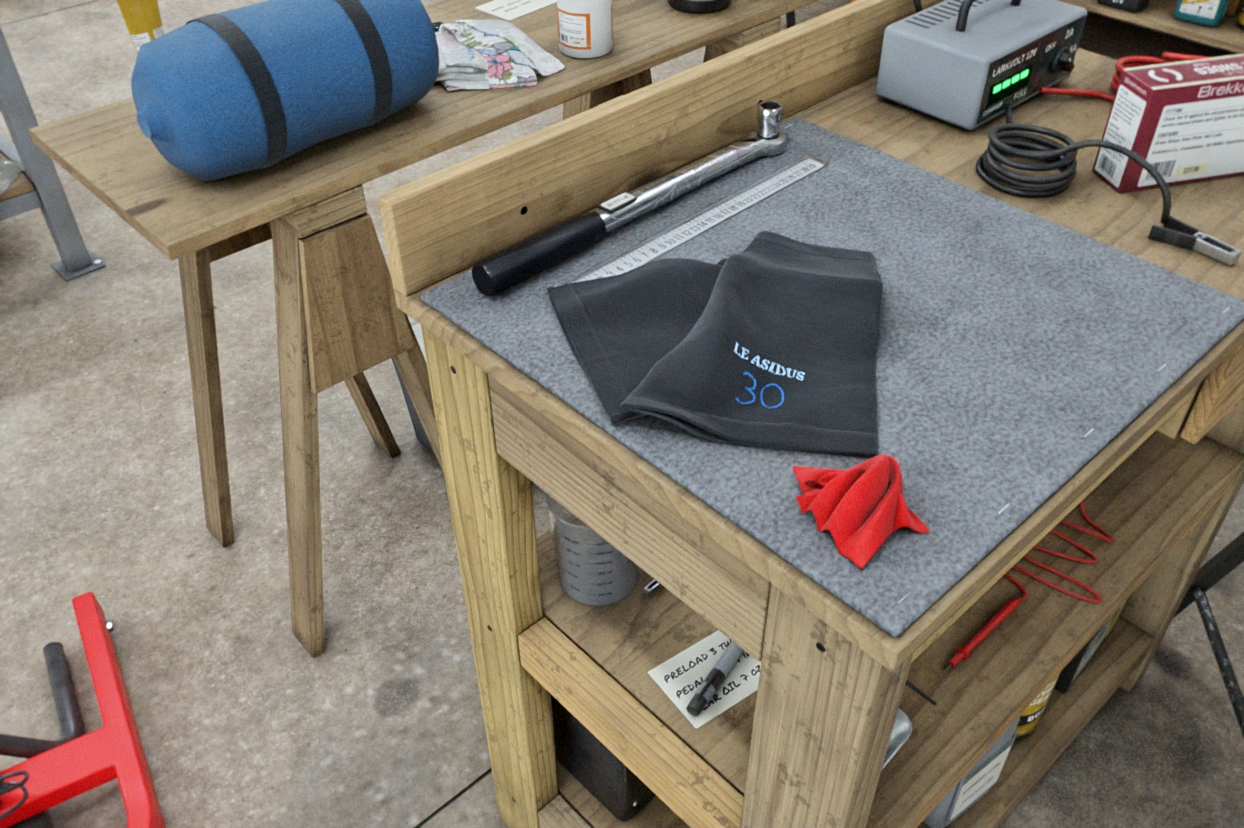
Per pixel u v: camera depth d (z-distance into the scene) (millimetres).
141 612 1697
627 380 767
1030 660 1042
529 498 976
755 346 768
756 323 785
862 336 785
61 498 1891
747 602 720
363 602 1707
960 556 644
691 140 1019
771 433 719
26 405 2084
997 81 1049
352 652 1634
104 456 1972
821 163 1015
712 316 768
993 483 691
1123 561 1136
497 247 911
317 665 1617
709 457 712
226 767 1489
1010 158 1036
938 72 1060
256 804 1447
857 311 794
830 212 949
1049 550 1145
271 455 1969
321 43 1191
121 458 1967
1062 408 746
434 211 845
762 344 772
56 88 3192
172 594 1724
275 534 1820
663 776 960
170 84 1115
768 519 669
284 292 1314
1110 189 989
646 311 823
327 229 1258
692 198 970
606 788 1260
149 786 1400
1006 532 660
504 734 1245
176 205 1186
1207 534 1346
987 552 650
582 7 1429
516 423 855
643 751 972
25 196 2290
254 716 1551
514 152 874
